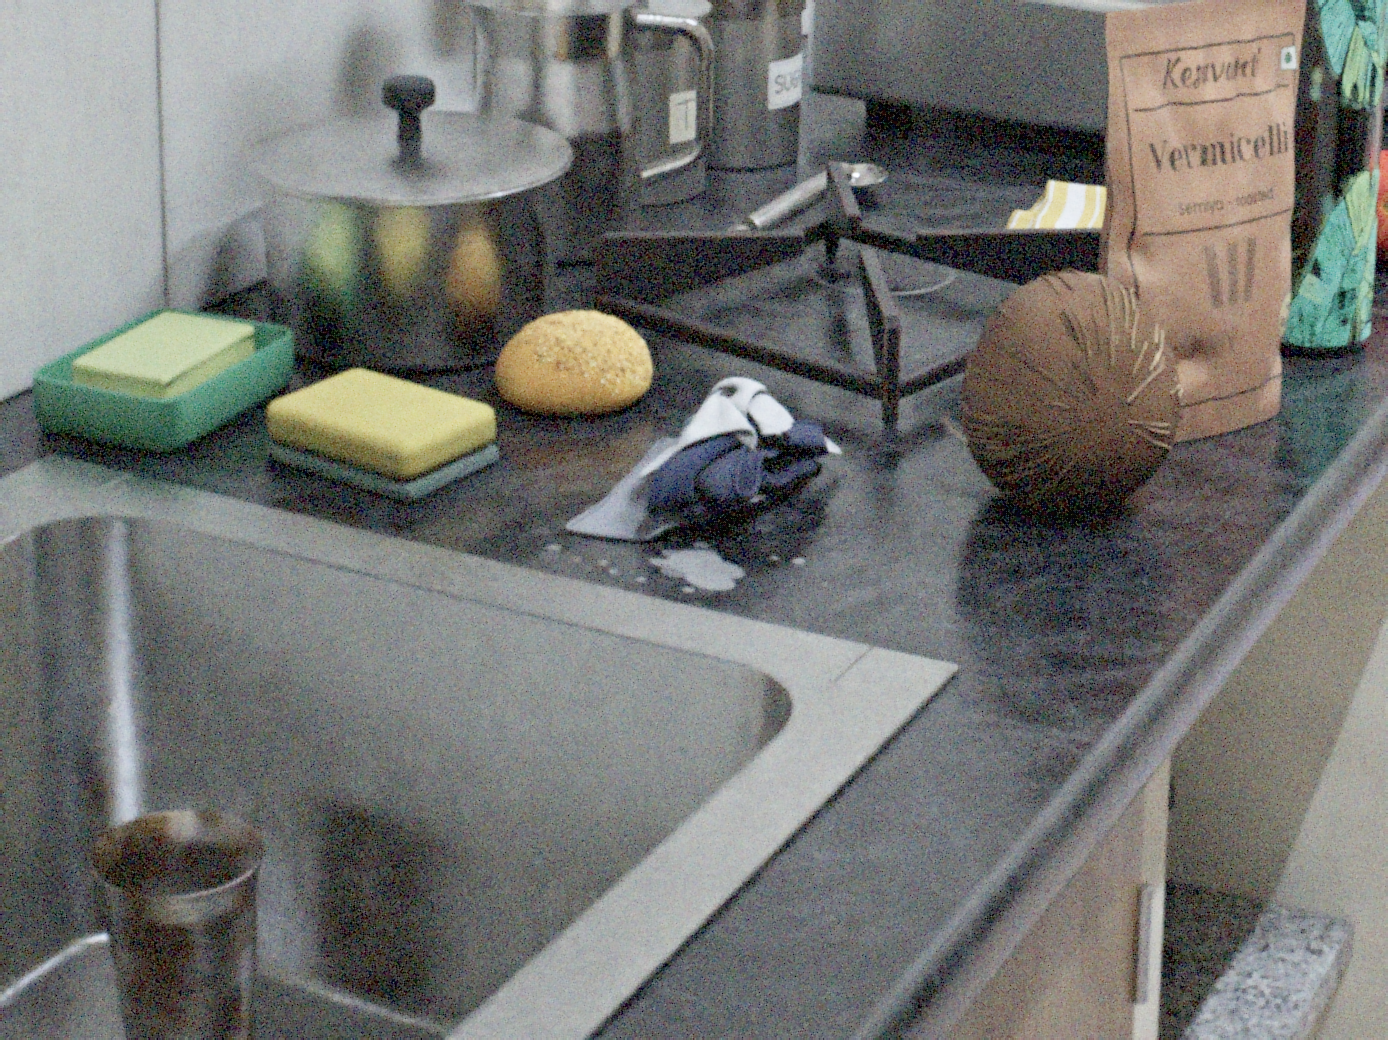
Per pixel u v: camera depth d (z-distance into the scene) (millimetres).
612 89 1576
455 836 1168
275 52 1512
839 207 1562
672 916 925
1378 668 1774
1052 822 1015
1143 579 1221
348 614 1171
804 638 1137
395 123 1473
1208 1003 1708
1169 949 1590
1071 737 1075
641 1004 878
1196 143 1364
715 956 909
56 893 1203
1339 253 1494
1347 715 1787
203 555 1193
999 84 1849
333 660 1177
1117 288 1279
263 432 1316
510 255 1414
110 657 1209
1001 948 968
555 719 1143
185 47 1437
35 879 1191
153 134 1419
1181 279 1358
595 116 1568
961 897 956
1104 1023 1170
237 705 1197
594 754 1139
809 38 1891
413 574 1169
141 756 1217
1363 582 1766
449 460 1268
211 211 1473
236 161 1489
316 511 1232
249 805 1203
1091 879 1132
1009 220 1694
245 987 1124
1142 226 1350
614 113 1577
